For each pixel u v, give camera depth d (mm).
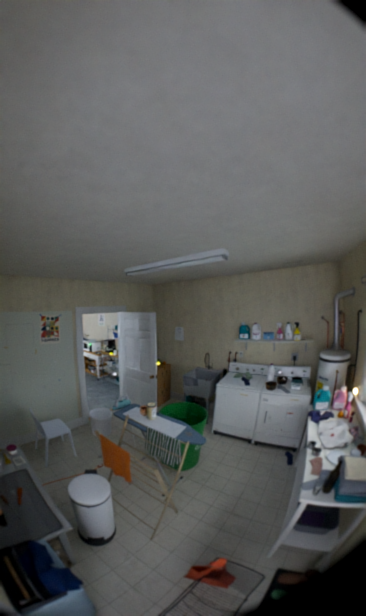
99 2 109
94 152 488
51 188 653
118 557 656
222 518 935
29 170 531
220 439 2270
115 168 569
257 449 1816
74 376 3055
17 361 2469
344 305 1769
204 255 1641
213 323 3478
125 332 3733
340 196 531
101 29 158
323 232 977
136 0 107
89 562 587
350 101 151
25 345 2589
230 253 1703
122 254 1706
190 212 893
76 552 678
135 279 3560
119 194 733
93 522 862
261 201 723
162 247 1512
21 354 2527
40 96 283
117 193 725
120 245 1435
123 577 452
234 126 362
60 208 817
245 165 508
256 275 2932
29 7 96
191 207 840
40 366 2693
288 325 2390
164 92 295
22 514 661
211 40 163
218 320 3408
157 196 751
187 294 3942
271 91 233
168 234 1213
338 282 1903
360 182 393
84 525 860
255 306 2917
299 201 662
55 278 3042
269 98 252
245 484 1292
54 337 2915
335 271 1943
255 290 2934
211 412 3118
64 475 1713
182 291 4034
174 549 700
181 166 554
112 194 731
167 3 109
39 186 629
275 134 351
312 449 780
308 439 933
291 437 1566
